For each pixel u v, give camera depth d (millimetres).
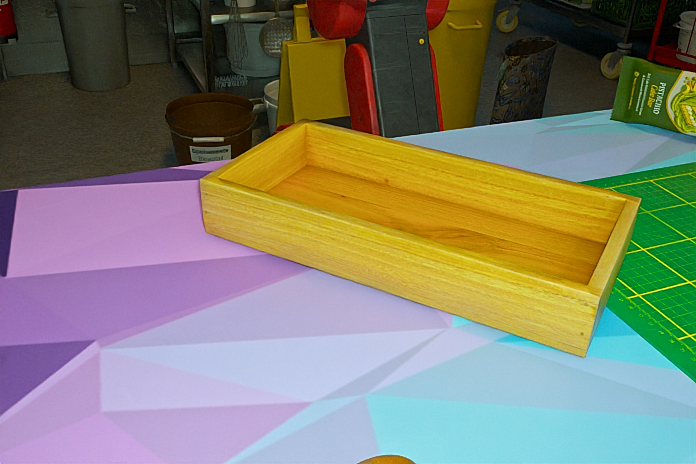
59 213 590
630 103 799
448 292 470
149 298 490
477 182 580
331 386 419
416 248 466
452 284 465
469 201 592
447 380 427
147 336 454
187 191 632
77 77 2894
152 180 649
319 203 596
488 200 583
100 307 479
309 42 1873
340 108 1961
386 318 479
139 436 381
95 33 2783
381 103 1093
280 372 429
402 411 403
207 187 539
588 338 431
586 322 427
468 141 752
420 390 419
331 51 1903
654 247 567
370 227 481
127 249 545
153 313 476
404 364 439
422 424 395
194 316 474
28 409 395
